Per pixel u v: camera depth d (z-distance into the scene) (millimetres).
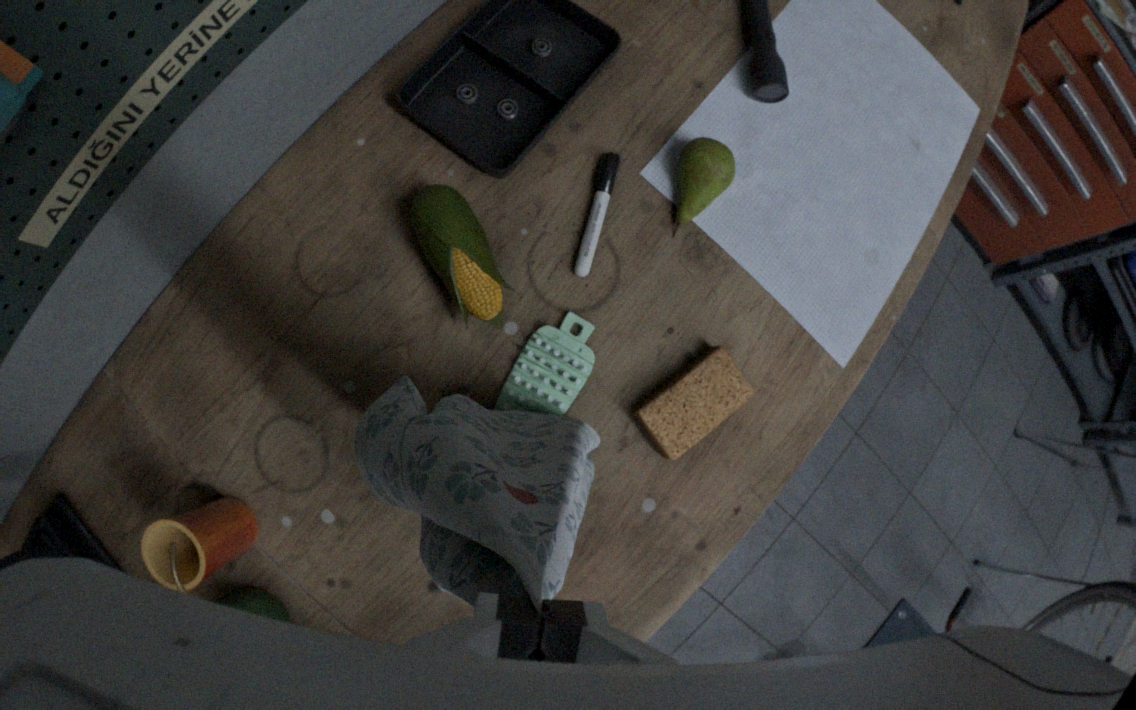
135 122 377
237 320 606
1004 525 1346
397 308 604
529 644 115
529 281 605
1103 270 965
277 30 469
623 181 617
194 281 613
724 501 569
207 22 365
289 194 623
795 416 578
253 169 607
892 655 74
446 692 73
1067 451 1364
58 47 270
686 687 74
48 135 311
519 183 619
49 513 548
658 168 617
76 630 66
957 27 644
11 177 303
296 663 75
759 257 602
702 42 639
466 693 73
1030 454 1375
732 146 619
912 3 649
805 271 598
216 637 77
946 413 1412
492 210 615
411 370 595
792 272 599
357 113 634
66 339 509
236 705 61
